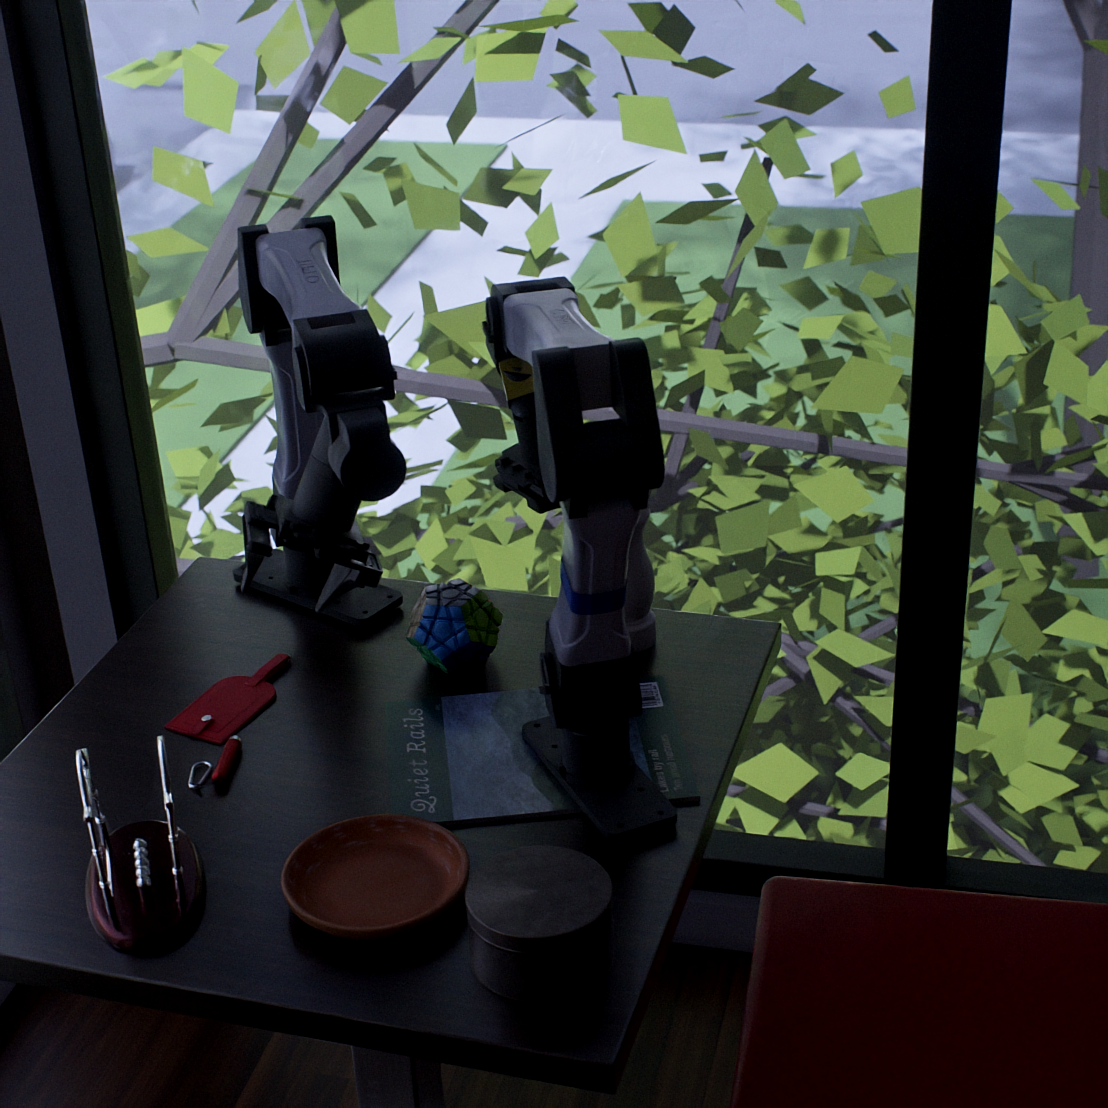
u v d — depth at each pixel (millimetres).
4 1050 2500
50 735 1854
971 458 2196
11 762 1815
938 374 2155
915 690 2369
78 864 1669
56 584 2586
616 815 1676
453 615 1887
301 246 1750
